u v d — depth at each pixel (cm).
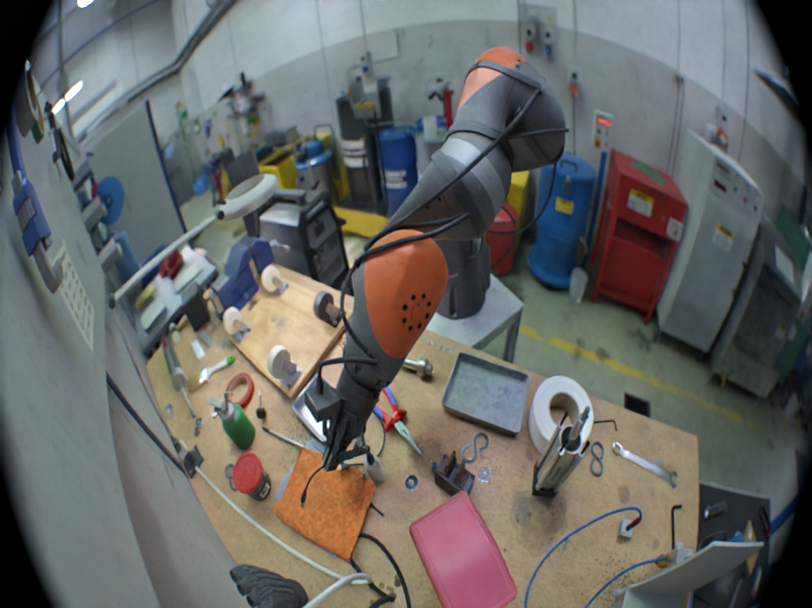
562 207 175.7
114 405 33.5
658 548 31.3
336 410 41.5
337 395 42.7
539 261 218.5
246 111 376.9
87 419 15.4
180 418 68.8
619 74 144.6
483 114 40.6
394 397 69.7
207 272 120.3
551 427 52.6
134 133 128.8
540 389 58.8
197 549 32.7
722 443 89.2
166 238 184.5
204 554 33.8
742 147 79.0
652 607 23.5
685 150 114.6
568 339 181.2
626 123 161.8
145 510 24.2
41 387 7.2
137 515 21.0
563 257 199.4
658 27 97.5
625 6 108.4
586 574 35.5
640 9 100.5
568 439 36.9
